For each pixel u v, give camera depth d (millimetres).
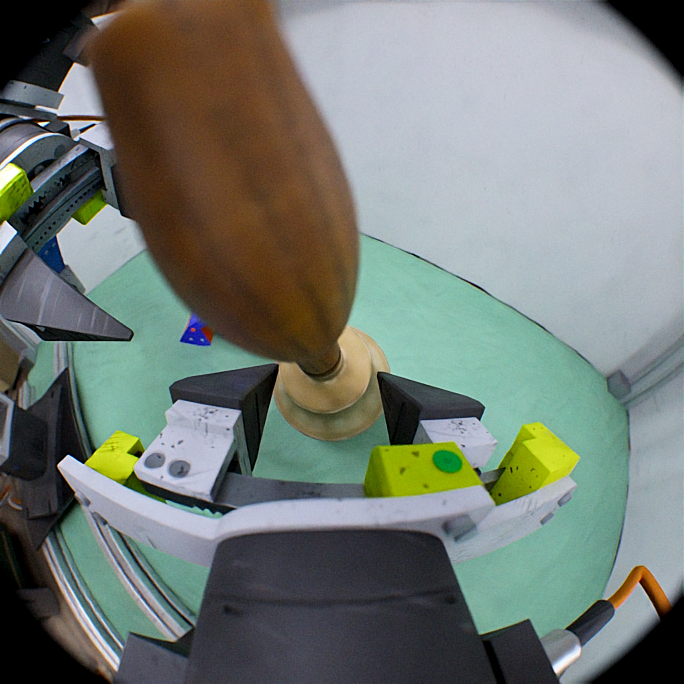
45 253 59
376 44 162
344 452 204
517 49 79
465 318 324
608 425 205
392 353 278
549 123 134
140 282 346
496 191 249
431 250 394
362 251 415
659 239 99
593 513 129
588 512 133
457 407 67
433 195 319
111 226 316
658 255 110
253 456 71
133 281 348
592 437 198
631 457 157
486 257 334
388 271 380
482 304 348
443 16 85
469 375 263
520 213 250
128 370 231
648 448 129
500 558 128
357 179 380
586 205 168
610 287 197
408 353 280
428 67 163
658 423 127
